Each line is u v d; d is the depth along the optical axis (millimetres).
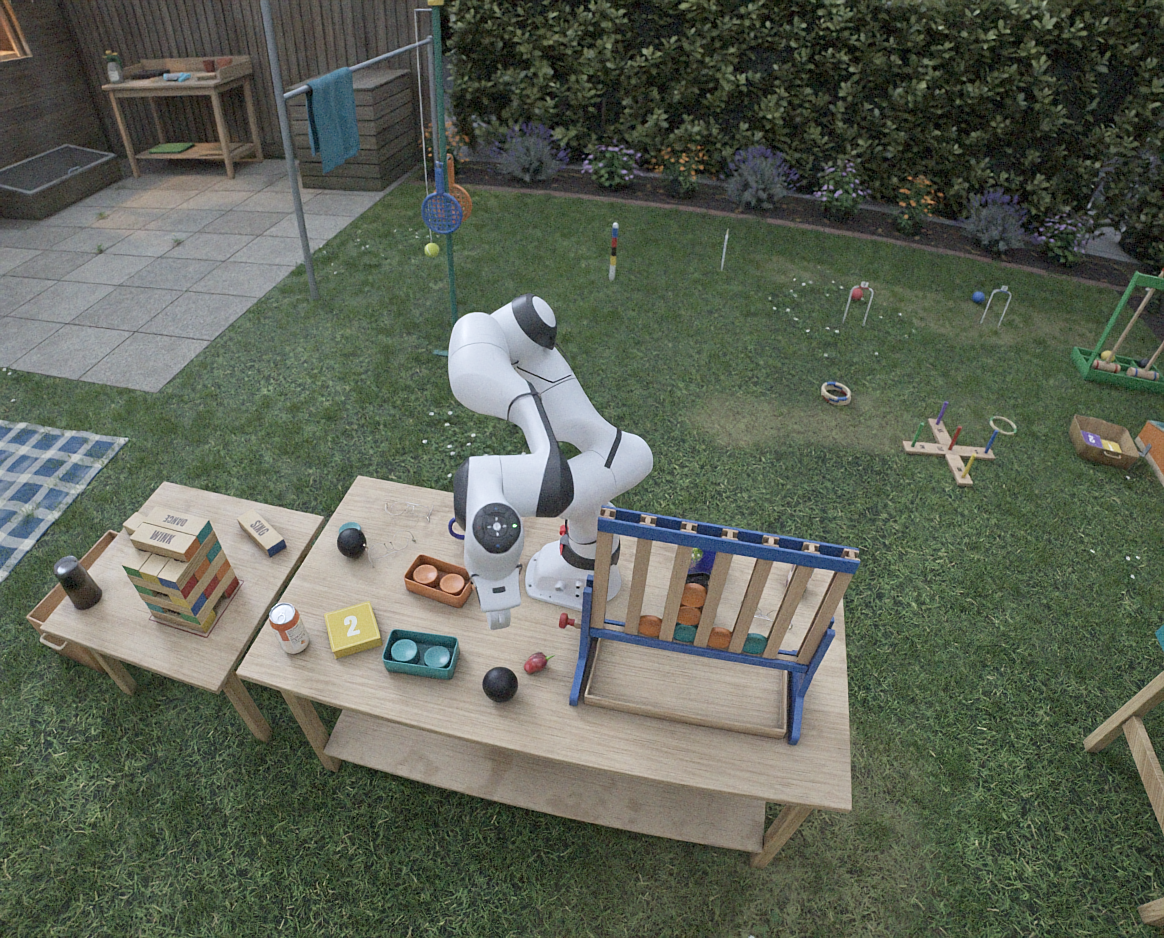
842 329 3784
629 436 1400
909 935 1507
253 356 3377
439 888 1588
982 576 2429
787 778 1253
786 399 3236
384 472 2753
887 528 2610
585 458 1348
